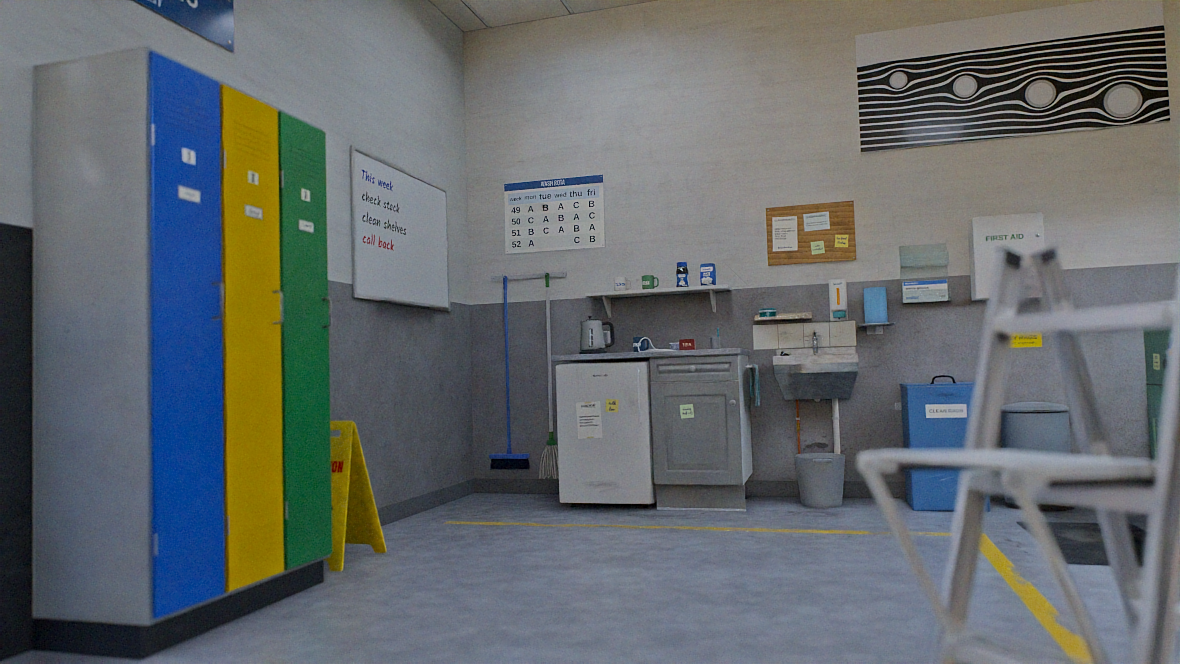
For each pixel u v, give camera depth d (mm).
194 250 2518
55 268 2459
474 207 5566
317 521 3058
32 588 2448
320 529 3071
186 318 2475
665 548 3575
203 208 2563
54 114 2482
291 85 3765
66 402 2428
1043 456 1300
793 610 2599
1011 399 4573
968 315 4652
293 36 3795
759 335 4978
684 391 4520
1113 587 2746
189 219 2504
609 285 5270
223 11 3333
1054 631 2316
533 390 5395
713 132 5111
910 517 4123
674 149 5179
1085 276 4489
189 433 2466
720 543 3643
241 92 2757
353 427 3545
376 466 4326
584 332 4926
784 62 5001
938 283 4630
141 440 2343
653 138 5221
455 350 5306
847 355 4470
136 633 2324
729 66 5097
